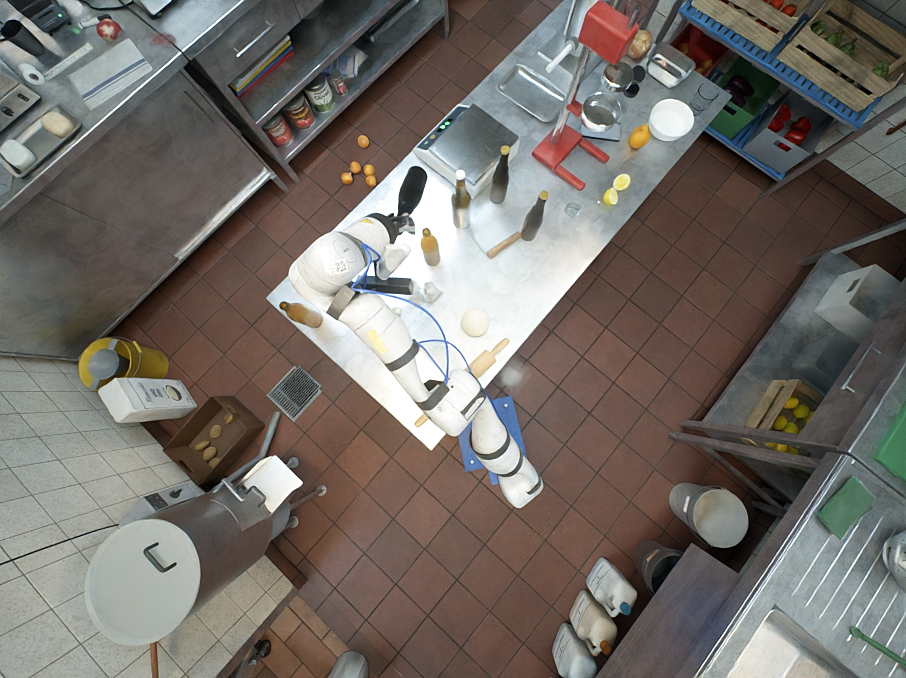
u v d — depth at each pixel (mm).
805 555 953
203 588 990
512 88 1214
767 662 1170
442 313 1079
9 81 1136
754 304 1998
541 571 1770
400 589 1764
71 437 1464
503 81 1198
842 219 2083
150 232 1677
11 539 1041
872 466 991
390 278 665
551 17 1266
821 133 1819
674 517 1811
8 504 1107
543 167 1162
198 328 2003
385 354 484
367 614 1743
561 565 1774
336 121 2227
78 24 1263
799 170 1838
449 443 1881
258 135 1740
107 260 1589
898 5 1446
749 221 2086
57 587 1029
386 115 2231
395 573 1774
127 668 995
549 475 1849
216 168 1721
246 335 1992
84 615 1022
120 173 1417
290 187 2149
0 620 889
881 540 958
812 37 1470
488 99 1208
